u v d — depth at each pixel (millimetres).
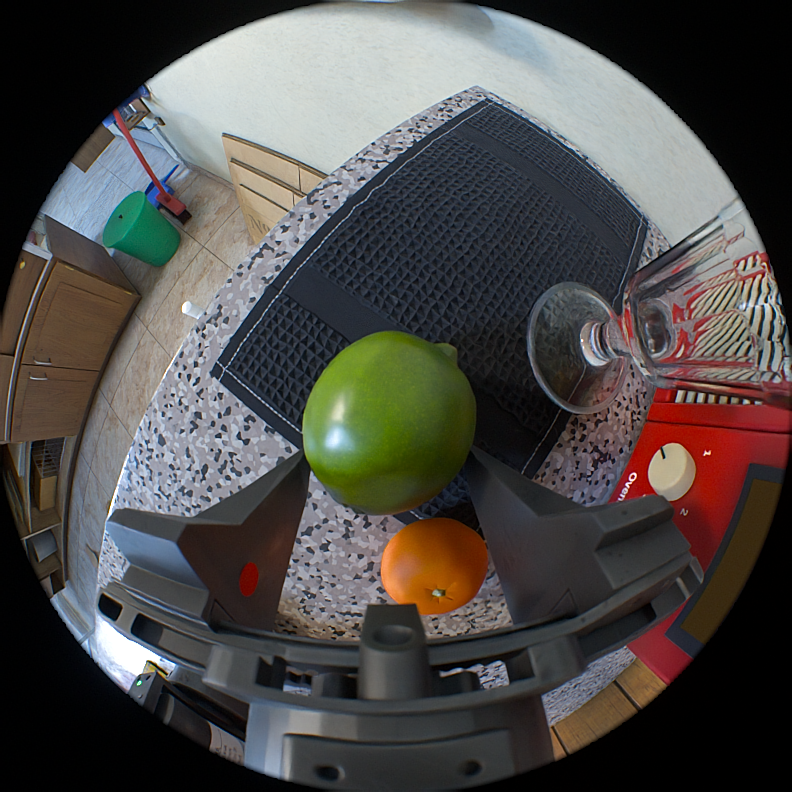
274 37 154
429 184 149
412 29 122
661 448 111
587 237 153
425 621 151
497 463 103
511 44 100
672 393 135
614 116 114
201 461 146
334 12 104
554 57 91
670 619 57
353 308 147
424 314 148
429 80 197
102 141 822
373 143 150
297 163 535
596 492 155
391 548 127
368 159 150
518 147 152
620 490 143
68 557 930
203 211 997
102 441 971
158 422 144
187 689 69
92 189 938
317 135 408
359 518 149
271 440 147
